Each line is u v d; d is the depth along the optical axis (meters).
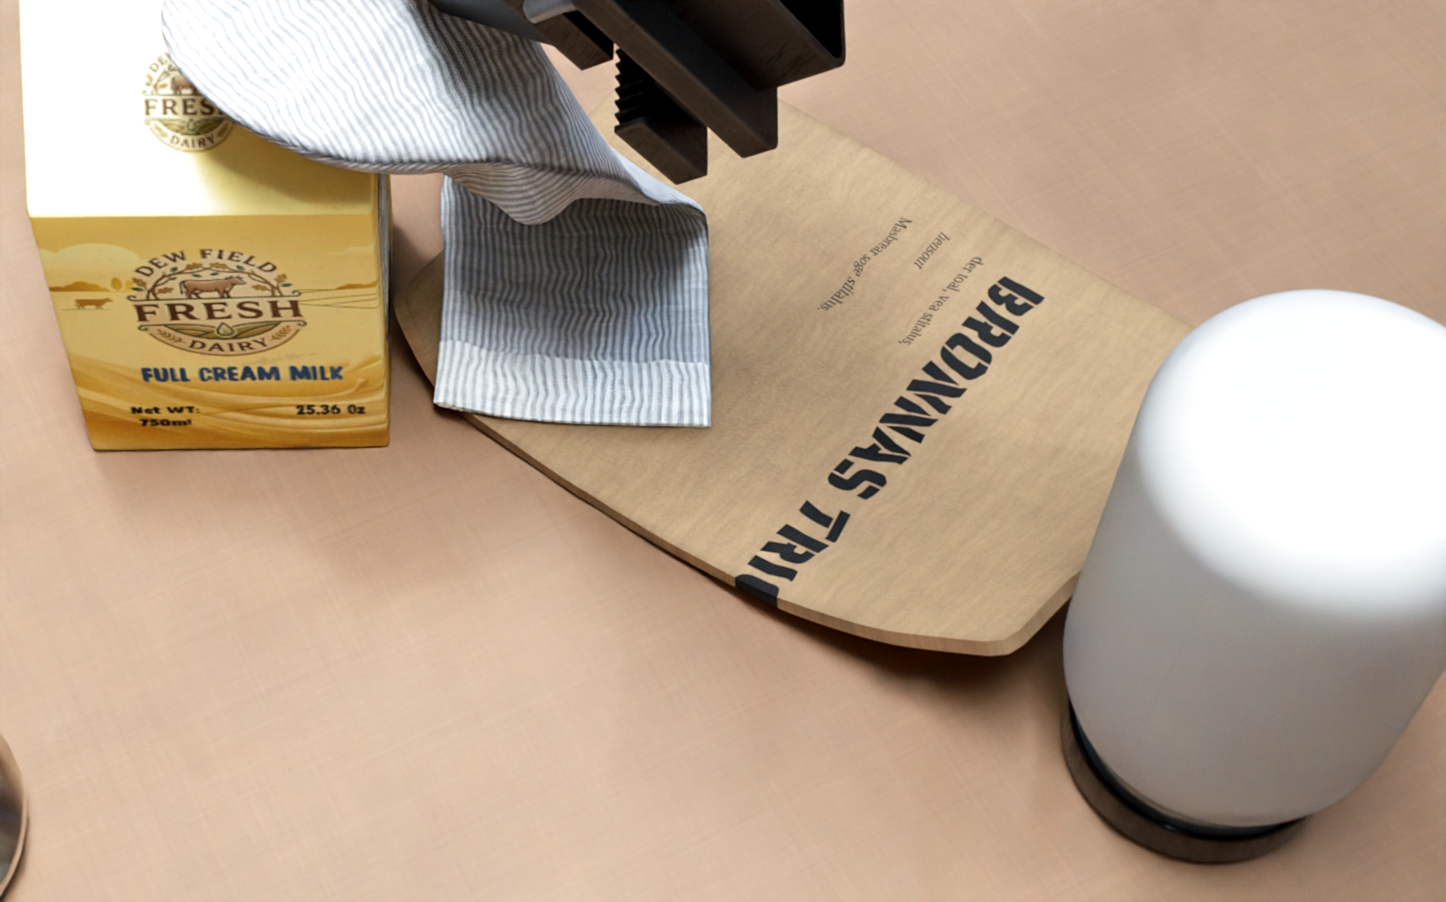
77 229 0.525
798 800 0.548
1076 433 0.600
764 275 0.636
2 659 0.569
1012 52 0.692
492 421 0.605
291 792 0.549
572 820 0.545
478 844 0.541
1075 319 0.627
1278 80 0.686
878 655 0.571
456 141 0.506
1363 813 0.547
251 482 0.600
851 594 0.561
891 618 0.548
